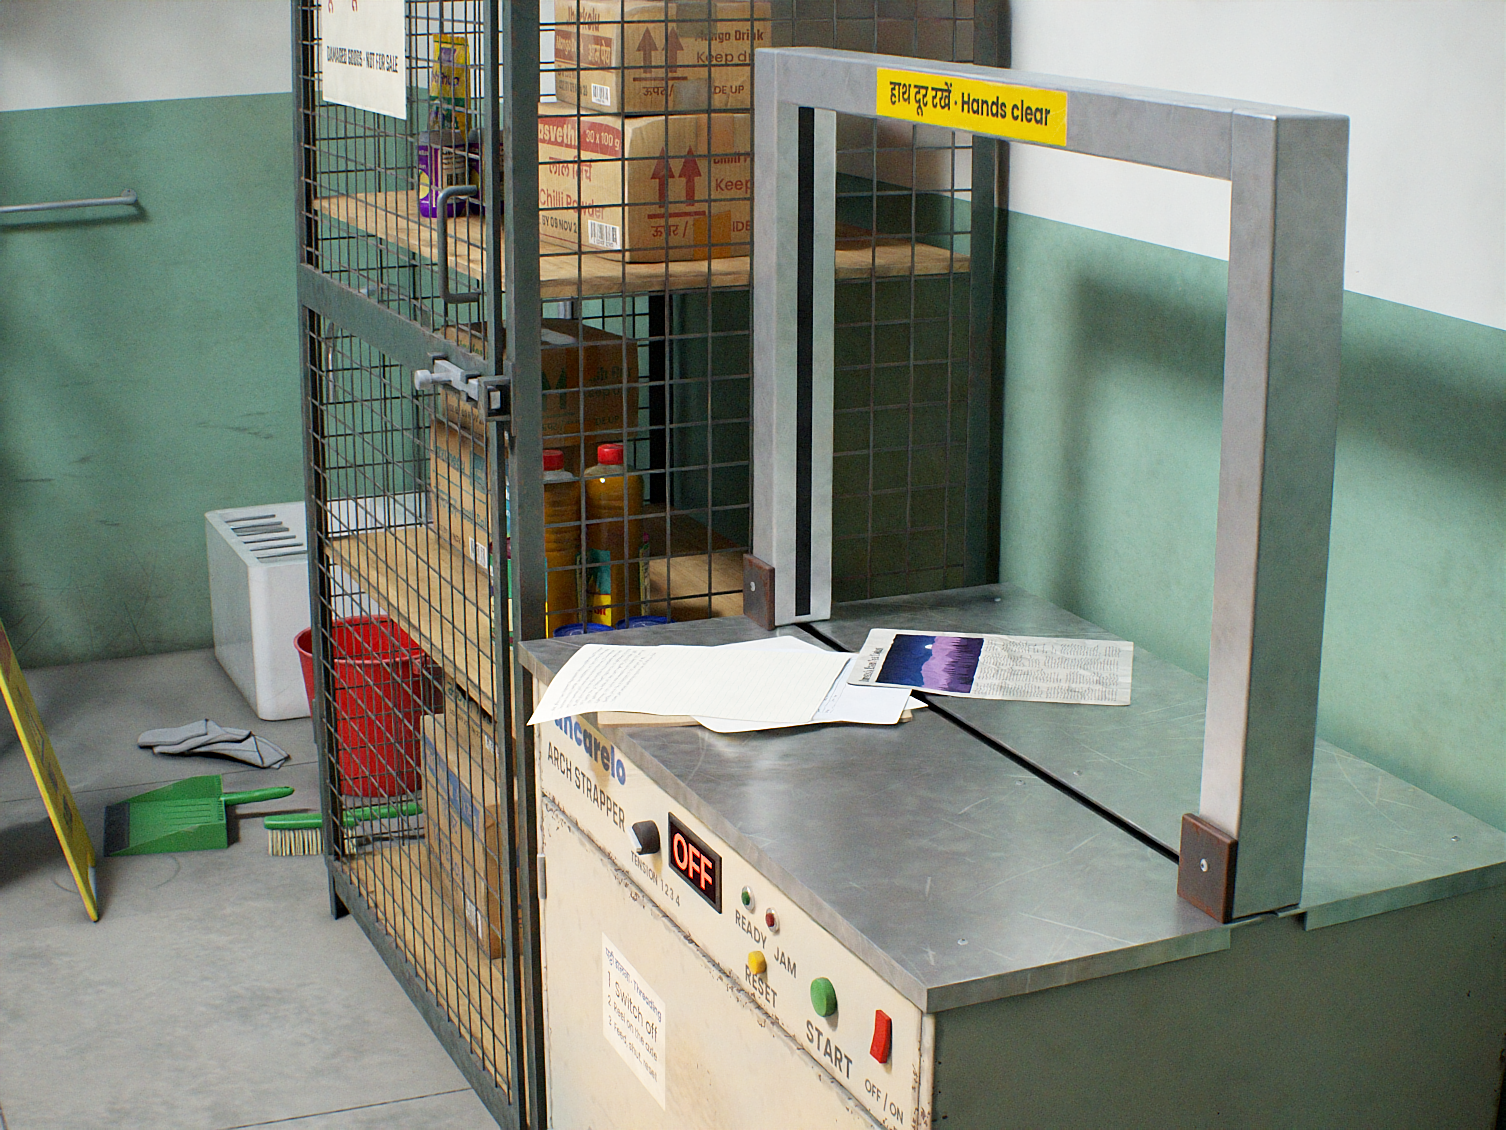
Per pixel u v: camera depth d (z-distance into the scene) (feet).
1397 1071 6.305
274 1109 10.061
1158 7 7.818
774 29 10.659
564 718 7.912
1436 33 6.516
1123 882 6.131
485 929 10.813
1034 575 9.057
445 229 8.341
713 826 6.666
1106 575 8.572
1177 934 5.805
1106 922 5.883
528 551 8.468
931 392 9.667
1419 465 6.853
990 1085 5.718
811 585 8.368
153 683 15.813
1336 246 5.494
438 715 11.825
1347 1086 6.237
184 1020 10.882
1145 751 7.109
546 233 9.385
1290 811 5.868
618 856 7.562
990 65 8.727
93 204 15.274
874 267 8.744
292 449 16.508
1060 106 6.198
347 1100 10.165
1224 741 5.828
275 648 14.941
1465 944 6.287
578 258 8.265
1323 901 5.989
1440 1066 6.375
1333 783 6.828
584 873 7.885
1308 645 5.756
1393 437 6.953
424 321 15.628
